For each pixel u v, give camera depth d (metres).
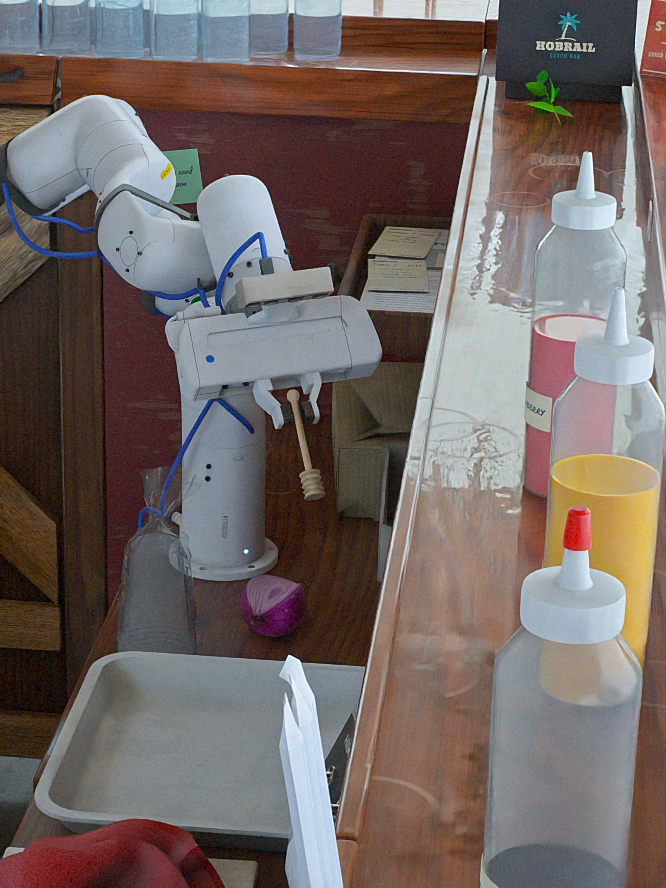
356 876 1.080
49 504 3.142
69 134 2.406
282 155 2.902
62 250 2.980
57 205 2.461
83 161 2.390
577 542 0.893
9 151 2.425
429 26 2.961
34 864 1.571
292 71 2.807
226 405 2.425
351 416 2.723
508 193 2.284
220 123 2.895
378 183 2.903
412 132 2.873
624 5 2.632
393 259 2.688
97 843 1.591
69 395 3.055
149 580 2.496
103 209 2.269
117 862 1.586
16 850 1.698
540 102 2.593
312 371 2.151
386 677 1.263
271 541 2.579
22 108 2.919
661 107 2.494
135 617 2.407
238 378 2.126
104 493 3.106
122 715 1.923
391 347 2.475
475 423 1.661
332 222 2.928
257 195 2.206
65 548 3.144
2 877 1.595
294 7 3.013
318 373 2.156
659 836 1.121
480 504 1.516
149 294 2.483
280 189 2.919
